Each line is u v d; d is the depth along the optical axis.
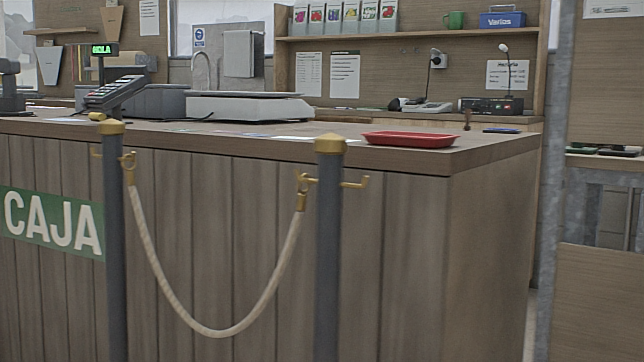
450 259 1.090
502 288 1.424
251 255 1.306
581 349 1.237
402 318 1.122
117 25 4.501
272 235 1.268
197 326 1.198
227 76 3.949
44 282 1.748
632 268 1.168
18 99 1.963
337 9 3.517
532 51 2.969
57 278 1.710
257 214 1.283
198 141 1.349
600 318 1.210
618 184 1.225
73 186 1.620
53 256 1.708
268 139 1.241
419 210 1.078
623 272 1.178
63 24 4.920
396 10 3.316
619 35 1.134
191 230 1.398
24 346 1.847
